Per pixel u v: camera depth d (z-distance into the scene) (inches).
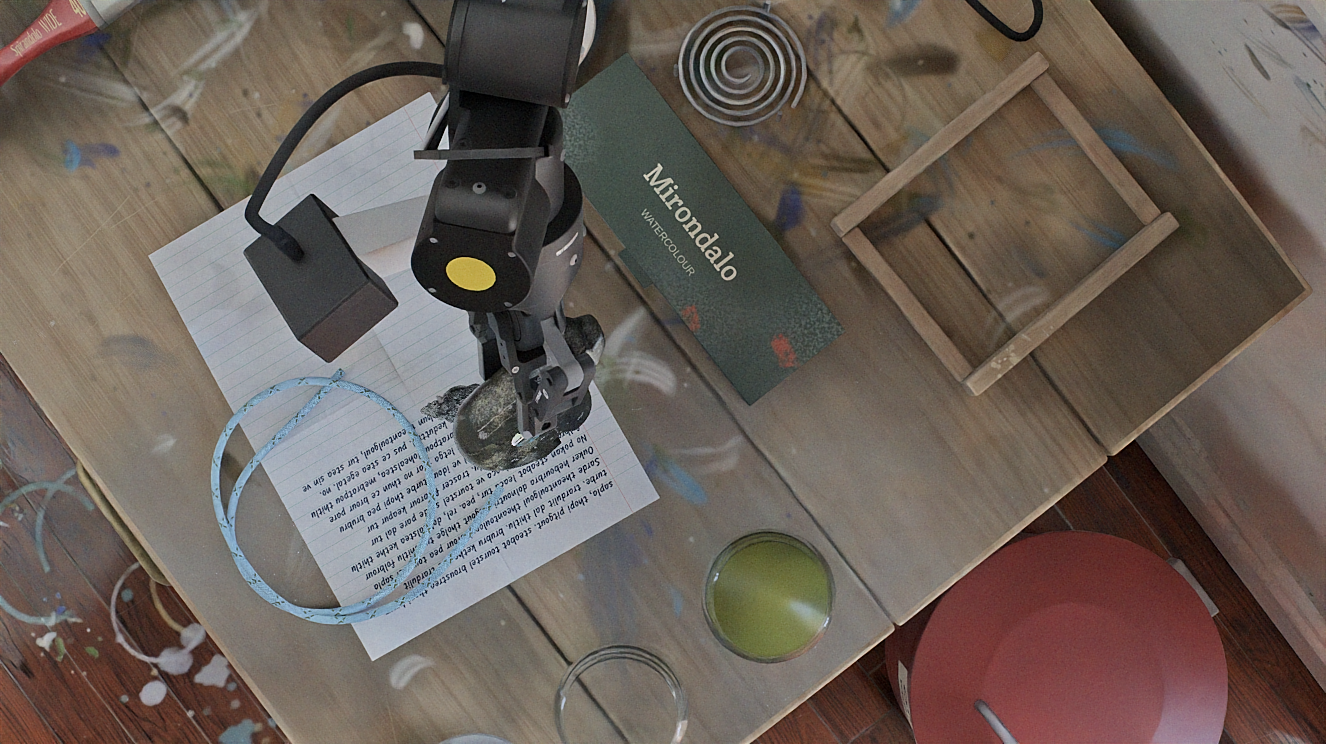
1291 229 53.72
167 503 51.67
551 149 38.43
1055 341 51.90
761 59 51.90
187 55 52.16
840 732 86.66
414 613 51.54
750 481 51.74
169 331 51.85
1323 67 44.36
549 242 40.47
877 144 52.10
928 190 52.05
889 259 51.96
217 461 51.50
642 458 51.72
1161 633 70.43
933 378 51.84
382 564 51.59
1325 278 53.89
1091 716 70.08
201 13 52.21
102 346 51.83
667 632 51.58
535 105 38.25
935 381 51.84
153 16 52.20
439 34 52.23
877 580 51.62
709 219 51.05
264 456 51.56
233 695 86.68
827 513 51.69
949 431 51.78
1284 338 60.98
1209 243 51.98
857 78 52.17
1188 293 51.96
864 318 51.90
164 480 51.69
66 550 86.94
